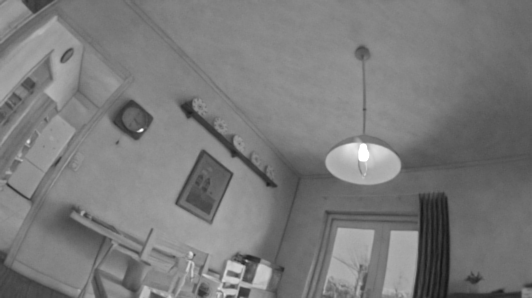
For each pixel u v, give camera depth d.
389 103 1.903
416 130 2.003
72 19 1.471
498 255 1.194
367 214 2.767
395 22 1.270
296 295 2.553
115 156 1.747
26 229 1.095
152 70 2.095
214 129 2.513
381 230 2.547
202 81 2.571
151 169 1.990
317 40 1.695
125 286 0.496
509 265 1.042
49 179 1.298
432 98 1.613
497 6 0.717
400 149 2.345
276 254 3.188
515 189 1.339
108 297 0.376
